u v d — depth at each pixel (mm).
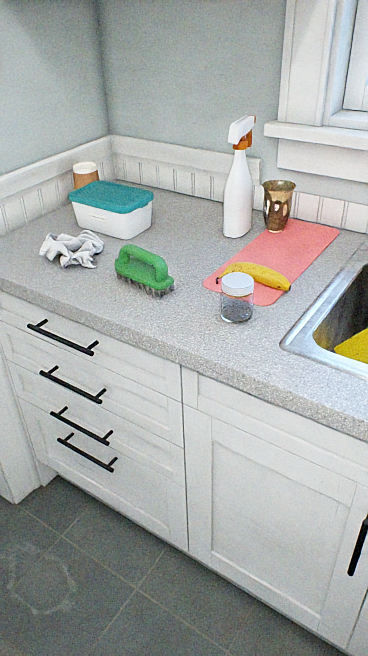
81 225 1335
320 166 1219
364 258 1150
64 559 1558
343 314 1085
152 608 1431
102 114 1505
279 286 1031
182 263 1166
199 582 1486
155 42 1317
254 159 1314
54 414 1343
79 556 1564
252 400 945
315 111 1160
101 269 1156
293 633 1365
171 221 1355
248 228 1279
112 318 995
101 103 1488
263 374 847
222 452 1083
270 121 1227
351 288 1085
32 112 1300
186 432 1107
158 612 1421
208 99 1314
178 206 1436
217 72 1263
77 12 1319
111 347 1120
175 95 1362
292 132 1181
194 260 1175
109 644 1359
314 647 1336
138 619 1408
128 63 1395
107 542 1598
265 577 1246
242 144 1150
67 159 1425
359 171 1173
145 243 1255
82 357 1200
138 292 1070
